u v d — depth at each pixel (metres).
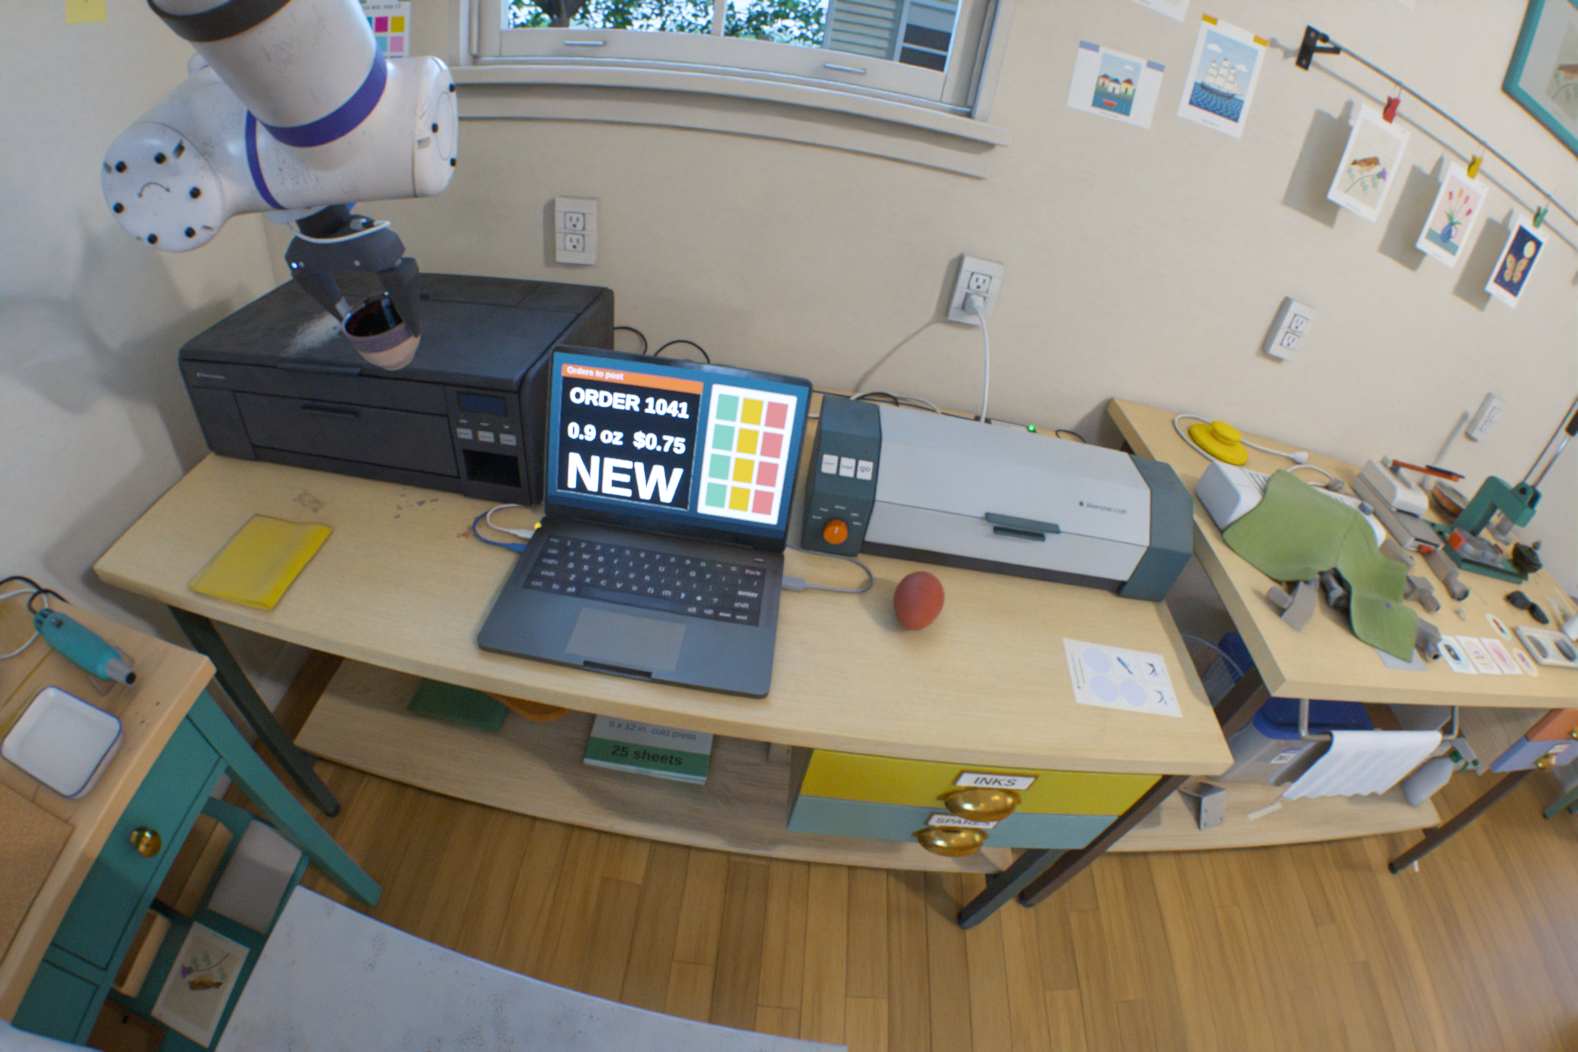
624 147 0.937
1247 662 1.235
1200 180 0.885
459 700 1.169
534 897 1.091
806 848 1.067
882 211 0.986
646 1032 0.357
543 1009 0.356
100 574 0.582
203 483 0.733
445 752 1.083
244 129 0.279
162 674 0.529
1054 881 1.111
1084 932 1.168
